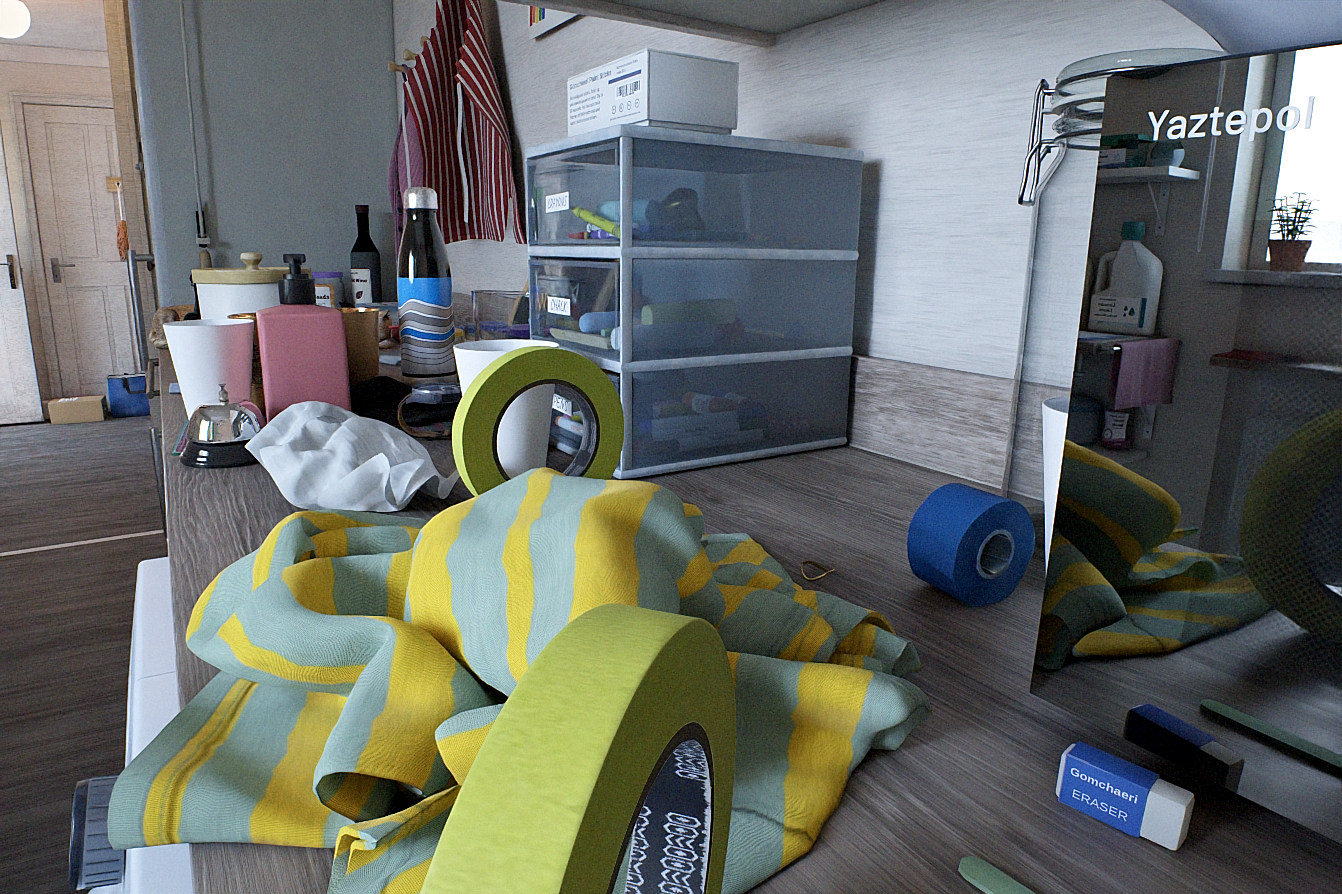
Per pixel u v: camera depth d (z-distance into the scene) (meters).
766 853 0.253
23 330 4.899
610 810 0.119
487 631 0.296
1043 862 0.255
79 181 5.048
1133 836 0.265
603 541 0.290
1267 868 0.249
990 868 0.249
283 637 0.303
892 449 0.771
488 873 0.105
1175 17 0.529
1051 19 0.604
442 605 0.315
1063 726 0.330
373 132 2.106
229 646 0.314
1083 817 0.275
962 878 0.248
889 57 0.741
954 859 0.256
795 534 0.557
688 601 0.309
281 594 0.315
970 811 0.279
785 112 0.869
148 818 0.253
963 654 0.391
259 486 0.652
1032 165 0.634
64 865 1.415
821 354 0.765
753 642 0.332
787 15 0.790
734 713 0.201
